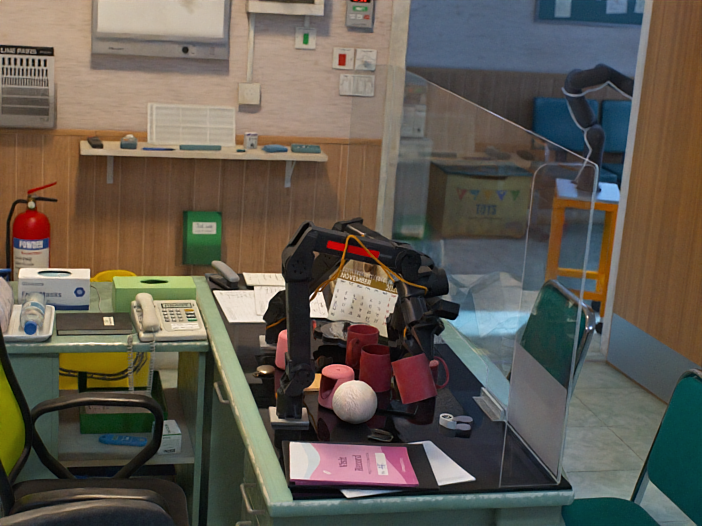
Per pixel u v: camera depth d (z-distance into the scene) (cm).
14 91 476.5
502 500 260.8
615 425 499.3
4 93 475.7
